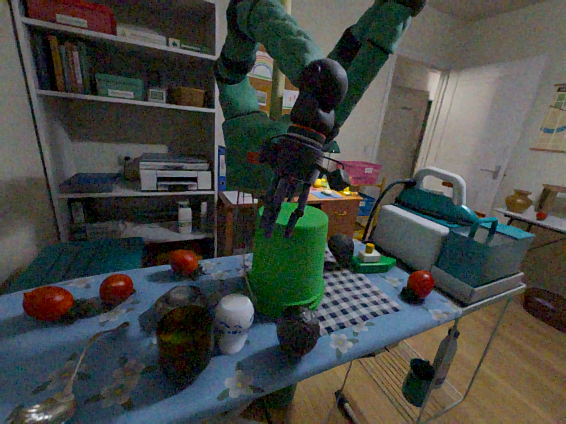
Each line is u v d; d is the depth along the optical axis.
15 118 1.106
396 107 4.139
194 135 1.952
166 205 2.035
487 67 2.475
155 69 1.714
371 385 1.321
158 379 0.366
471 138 2.635
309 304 0.517
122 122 1.733
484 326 1.833
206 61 1.557
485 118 2.509
